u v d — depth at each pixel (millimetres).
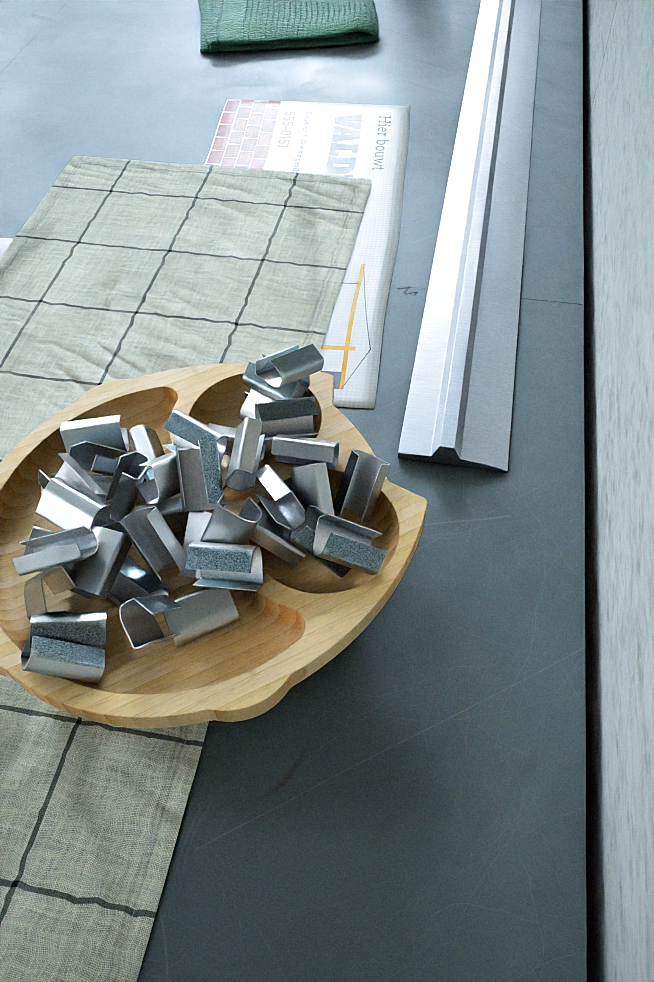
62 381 480
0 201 604
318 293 524
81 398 396
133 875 309
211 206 590
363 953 291
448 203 578
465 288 502
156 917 300
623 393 395
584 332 546
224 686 299
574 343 490
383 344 494
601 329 482
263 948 293
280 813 322
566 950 290
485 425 443
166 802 325
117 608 337
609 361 442
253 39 744
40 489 378
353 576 344
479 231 539
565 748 336
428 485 424
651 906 251
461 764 333
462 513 412
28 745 342
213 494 337
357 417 456
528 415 454
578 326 499
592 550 418
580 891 302
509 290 517
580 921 296
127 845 315
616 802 307
